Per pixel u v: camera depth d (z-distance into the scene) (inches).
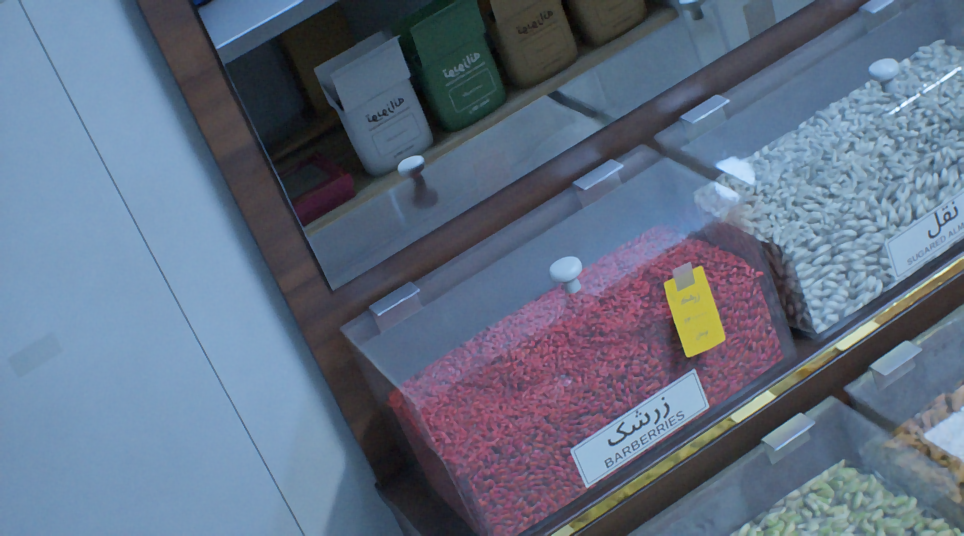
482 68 61.99
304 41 58.81
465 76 61.80
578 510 60.13
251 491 64.00
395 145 61.44
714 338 59.91
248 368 62.46
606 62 64.08
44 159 56.95
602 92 64.39
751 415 62.06
